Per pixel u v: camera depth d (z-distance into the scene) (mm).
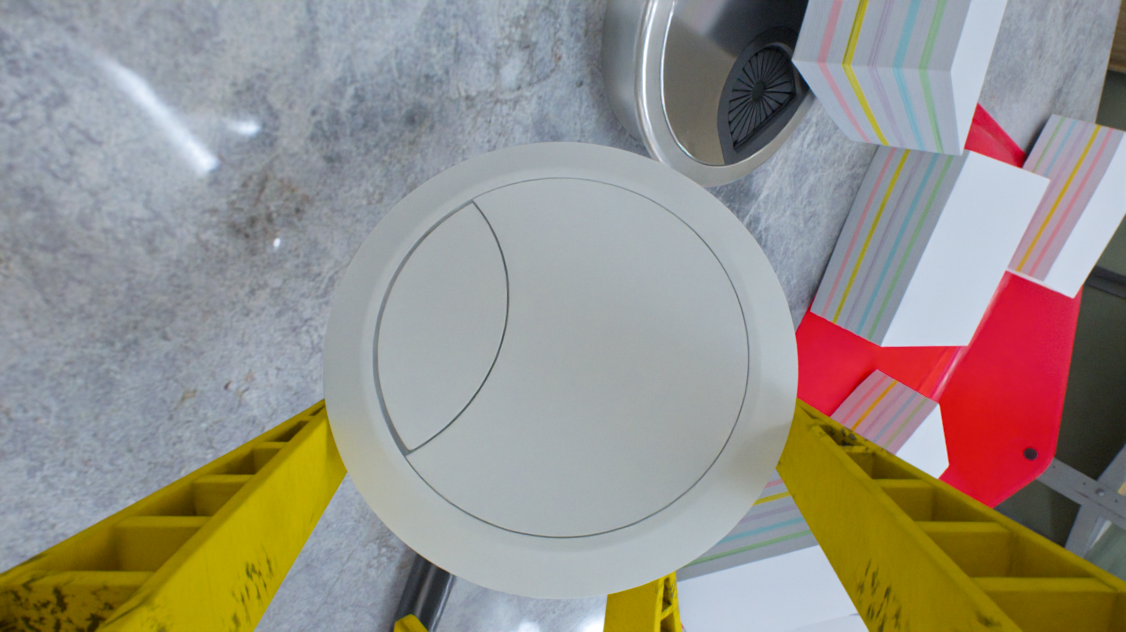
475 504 140
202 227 173
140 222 164
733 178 250
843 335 405
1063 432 1661
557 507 140
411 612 265
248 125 169
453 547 139
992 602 86
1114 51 2157
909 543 101
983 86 384
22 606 89
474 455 143
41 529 181
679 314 153
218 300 183
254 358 196
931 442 438
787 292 355
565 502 141
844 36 207
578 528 139
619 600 221
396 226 160
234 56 161
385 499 142
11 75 139
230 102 165
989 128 408
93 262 162
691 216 160
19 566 92
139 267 168
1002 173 339
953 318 375
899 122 250
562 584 138
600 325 152
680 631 223
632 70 205
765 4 221
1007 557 104
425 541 140
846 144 328
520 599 330
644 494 141
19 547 180
